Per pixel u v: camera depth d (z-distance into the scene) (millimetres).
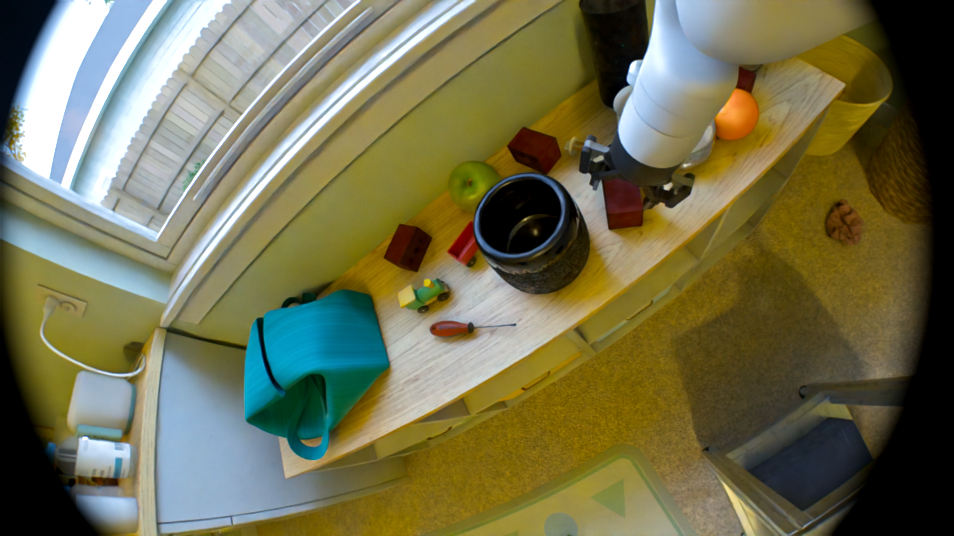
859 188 608
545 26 459
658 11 155
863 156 620
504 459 870
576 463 769
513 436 893
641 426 733
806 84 332
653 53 168
